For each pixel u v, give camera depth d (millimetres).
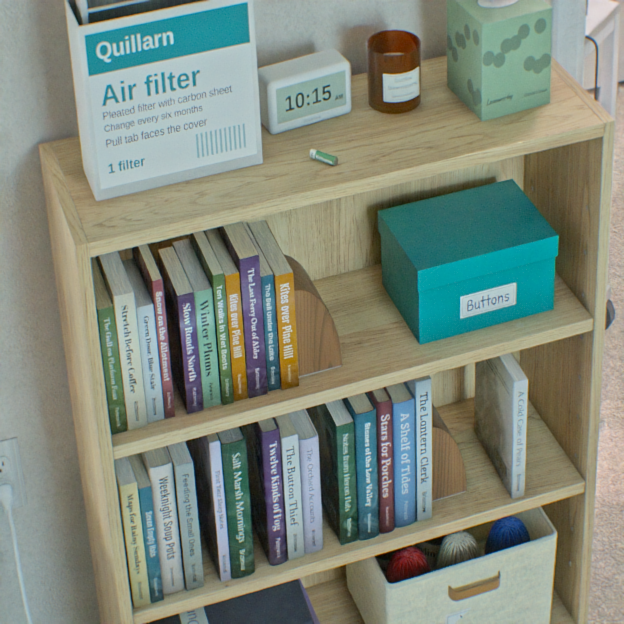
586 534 2579
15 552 2449
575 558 2629
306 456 2356
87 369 2172
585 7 2490
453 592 2543
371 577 2594
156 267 2182
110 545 2293
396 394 2393
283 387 2295
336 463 2388
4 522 2554
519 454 2475
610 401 3278
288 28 2350
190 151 2159
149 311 2176
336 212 2478
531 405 2693
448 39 2314
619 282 3615
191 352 2222
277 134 2265
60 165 2228
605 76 3202
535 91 2280
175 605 2368
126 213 2117
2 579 2600
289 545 2415
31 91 2261
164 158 2150
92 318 2112
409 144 2224
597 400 2464
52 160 2240
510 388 2436
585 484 2536
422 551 2695
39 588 2632
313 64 2264
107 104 2090
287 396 2285
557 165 2428
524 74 2260
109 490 2237
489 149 2203
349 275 2520
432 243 2360
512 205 2433
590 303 2399
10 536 2569
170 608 2368
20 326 2414
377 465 2405
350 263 2526
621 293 3581
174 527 2334
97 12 2081
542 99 2291
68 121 2299
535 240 2353
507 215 2411
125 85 2087
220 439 2306
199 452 2380
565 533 2653
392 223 2409
